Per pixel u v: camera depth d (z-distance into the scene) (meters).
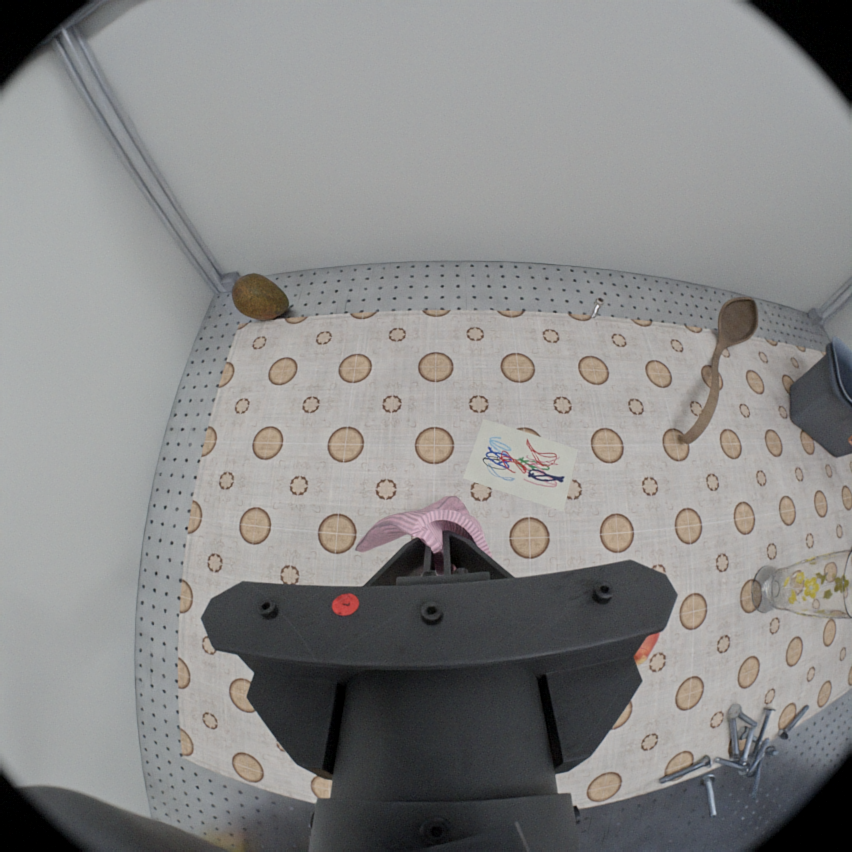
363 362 0.483
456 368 0.468
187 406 0.485
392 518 0.144
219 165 0.357
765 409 0.406
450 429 0.436
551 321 0.489
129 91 0.211
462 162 0.378
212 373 0.504
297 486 0.423
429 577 0.081
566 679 0.074
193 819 0.234
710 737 0.242
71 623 0.250
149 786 0.250
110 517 0.348
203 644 0.349
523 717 0.060
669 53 0.177
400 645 0.061
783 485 0.357
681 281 0.514
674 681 0.288
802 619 0.274
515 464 0.412
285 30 0.200
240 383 0.489
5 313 0.185
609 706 0.064
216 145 0.326
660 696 0.284
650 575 0.066
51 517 0.253
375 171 0.395
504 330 0.487
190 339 0.523
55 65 0.111
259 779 0.274
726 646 0.291
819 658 0.238
